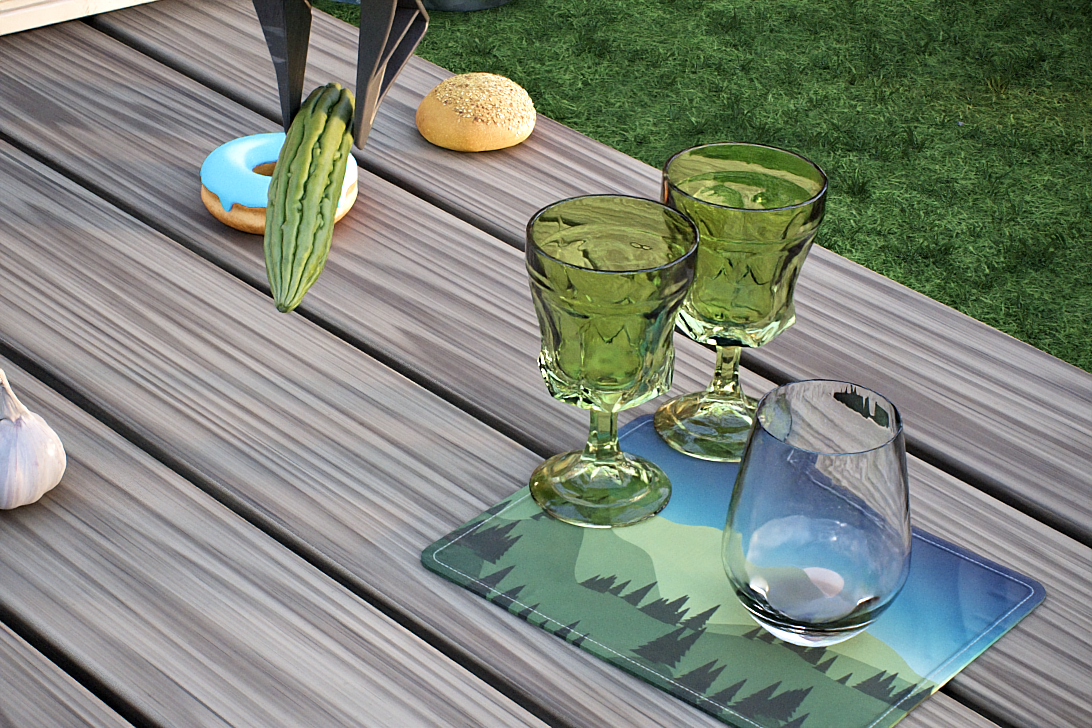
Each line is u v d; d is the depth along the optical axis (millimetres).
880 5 3889
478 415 1421
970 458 1383
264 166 1615
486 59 3638
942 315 1516
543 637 1237
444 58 3676
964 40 3779
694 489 1347
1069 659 1234
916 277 3157
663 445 1383
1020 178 3399
